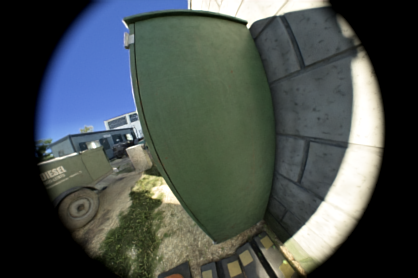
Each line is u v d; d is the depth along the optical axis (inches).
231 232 12.17
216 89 7.22
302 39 3.47
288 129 8.75
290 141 8.72
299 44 3.94
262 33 6.67
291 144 8.62
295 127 7.68
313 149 5.74
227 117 7.84
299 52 4.42
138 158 67.85
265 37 6.56
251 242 11.57
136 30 4.09
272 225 12.72
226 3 7.51
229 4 7.25
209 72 6.83
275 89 8.98
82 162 23.45
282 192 10.55
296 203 7.54
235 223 11.58
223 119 7.76
